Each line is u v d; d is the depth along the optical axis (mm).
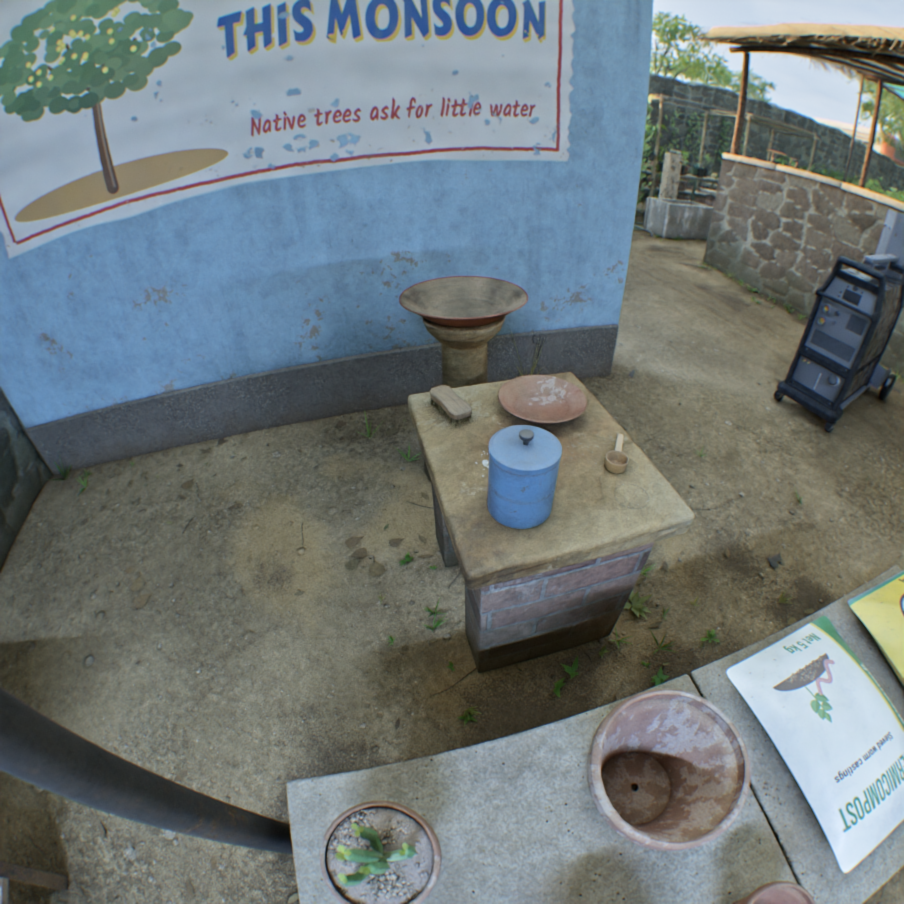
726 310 3165
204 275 1542
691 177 5525
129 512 1668
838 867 379
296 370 1901
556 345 2139
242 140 1264
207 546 1525
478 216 1663
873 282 1548
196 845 795
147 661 1173
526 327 2056
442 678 1161
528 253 1814
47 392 1615
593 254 1875
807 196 2738
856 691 506
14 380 1522
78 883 649
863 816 378
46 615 1267
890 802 378
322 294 1728
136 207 1294
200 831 370
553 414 1086
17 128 931
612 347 2221
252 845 477
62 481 1822
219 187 1348
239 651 1218
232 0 926
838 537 1428
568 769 571
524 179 1595
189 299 1583
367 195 1513
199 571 1440
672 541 1484
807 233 2867
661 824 455
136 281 1468
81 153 1095
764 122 5376
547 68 1307
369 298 1791
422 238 1675
